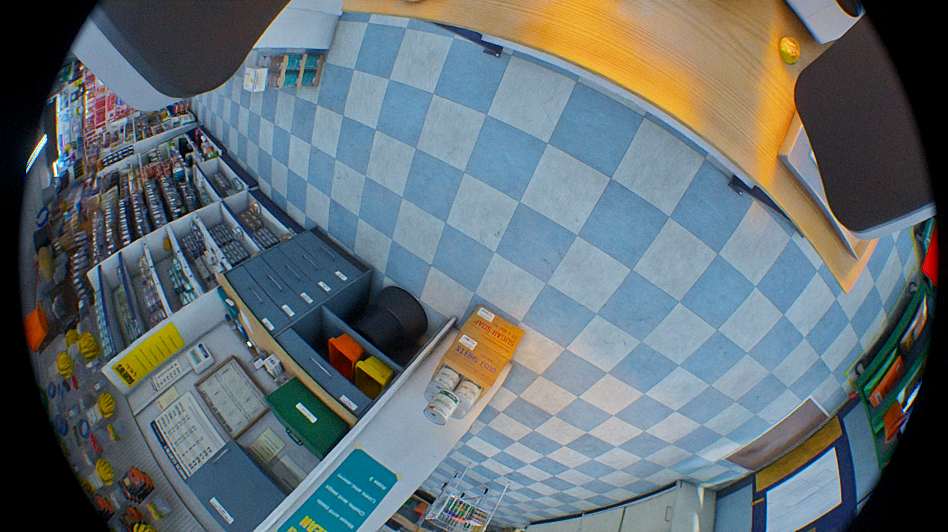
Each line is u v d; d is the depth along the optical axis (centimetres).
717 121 30.6
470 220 148.5
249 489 76.2
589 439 181.4
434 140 137.9
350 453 103.1
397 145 148.0
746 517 92.3
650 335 130.4
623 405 155.5
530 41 37.8
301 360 126.4
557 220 129.2
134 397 72.4
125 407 61.4
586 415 171.9
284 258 171.4
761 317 97.3
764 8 16.0
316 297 160.1
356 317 209.2
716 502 139.4
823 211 23.8
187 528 40.0
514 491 275.3
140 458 48.4
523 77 107.9
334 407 114.7
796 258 79.0
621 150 104.4
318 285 167.5
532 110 112.9
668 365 131.8
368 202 173.8
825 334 75.0
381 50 126.5
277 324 134.8
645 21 28.7
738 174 71.9
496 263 152.6
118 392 62.8
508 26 37.8
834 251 24.3
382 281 198.5
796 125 21.5
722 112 29.5
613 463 183.8
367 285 201.2
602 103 99.5
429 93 127.9
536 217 133.0
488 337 151.1
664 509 149.6
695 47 27.0
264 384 139.8
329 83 149.0
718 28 23.3
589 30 33.3
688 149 91.2
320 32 122.9
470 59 112.7
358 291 193.3
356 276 185.9
